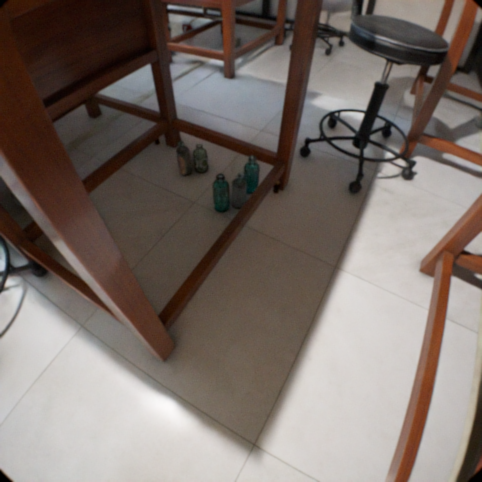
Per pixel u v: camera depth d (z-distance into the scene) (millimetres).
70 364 767
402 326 855
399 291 928
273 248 1023
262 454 655
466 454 620
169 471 626
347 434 681
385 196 1196
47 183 263
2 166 234
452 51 938
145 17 918
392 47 824
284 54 2112
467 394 727
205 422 696
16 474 575
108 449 647
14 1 161
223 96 1674
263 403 727
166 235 1048
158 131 1221
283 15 2042
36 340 801
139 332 571
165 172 1256
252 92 1712
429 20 2037
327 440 673
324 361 793
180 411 710
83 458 629
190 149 1357
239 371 774
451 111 1698
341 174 1272
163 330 678
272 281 943
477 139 1516
